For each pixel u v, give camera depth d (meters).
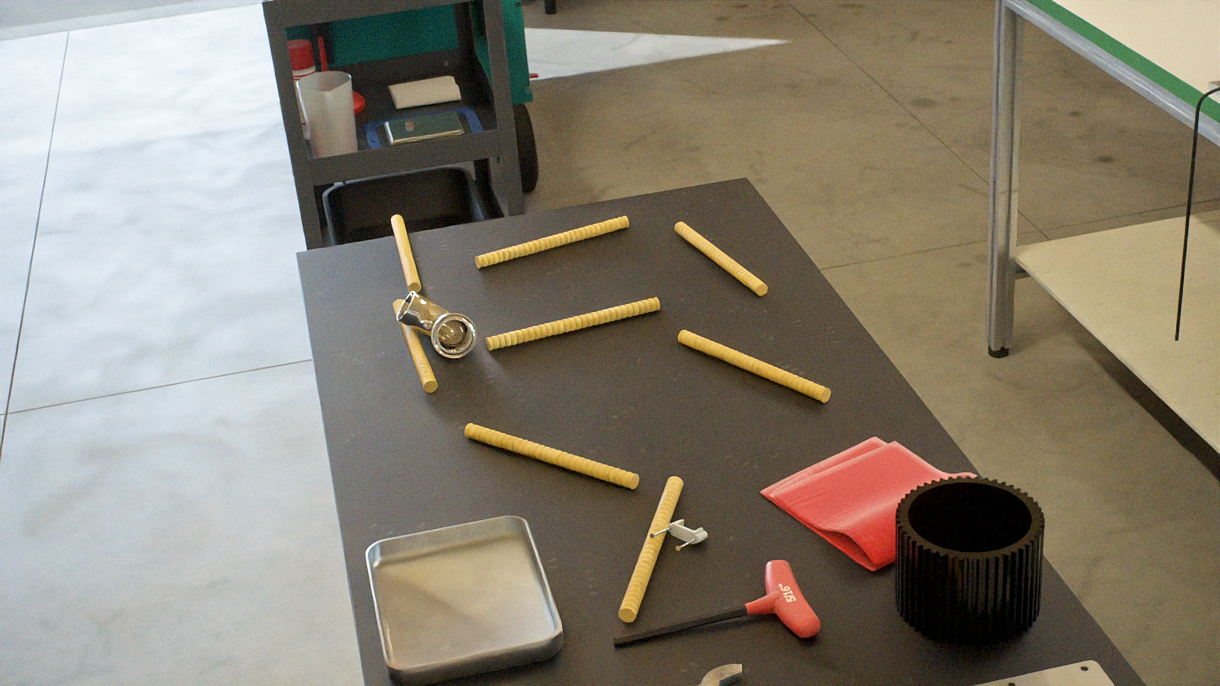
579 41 5.528
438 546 1.573
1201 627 2.759
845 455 1.657
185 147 4.976
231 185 4.698
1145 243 3.457
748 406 1.759
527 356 1.888
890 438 1.685
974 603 1.384
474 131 3.653
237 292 4.110
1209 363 3.030
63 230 4.517
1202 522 3.005
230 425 3.562
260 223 4.457
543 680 1.406
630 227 2.161
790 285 1.988
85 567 3.152
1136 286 3.301
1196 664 2.682
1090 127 4.584
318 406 3.602
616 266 2.067
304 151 3.430
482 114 3.742
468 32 3.964
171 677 2.852
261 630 2.945
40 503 3.355
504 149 3.525
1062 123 4.623
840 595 1.474
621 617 1.464
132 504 3.326
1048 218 4.118
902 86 4.955
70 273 4.279
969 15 5.453
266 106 5.225
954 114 4.739
